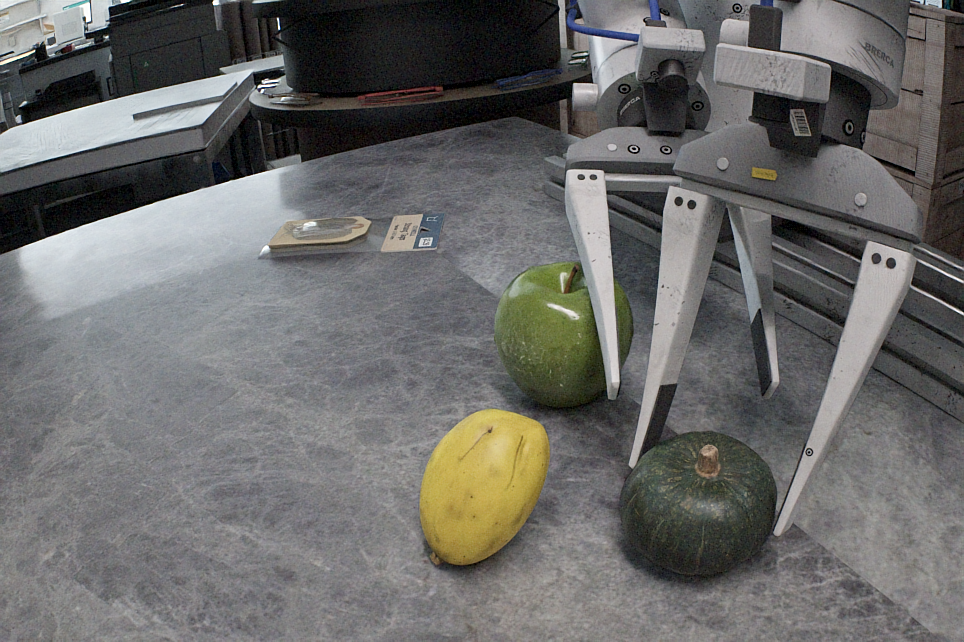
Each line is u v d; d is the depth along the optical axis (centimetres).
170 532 35.1
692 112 43.2
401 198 77.6
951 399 38.2
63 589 31.1
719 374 45.1
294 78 127.9
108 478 39.1
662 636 28.1
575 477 37.6
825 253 57.8
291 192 83.1
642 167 40.7
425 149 94.0
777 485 35.7
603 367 39.6
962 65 168.8
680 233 32.2
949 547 29.6
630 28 44.2
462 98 113.0
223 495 37.7
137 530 35.2
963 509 31.6
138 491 38.1
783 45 26.2
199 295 60.1
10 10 670.3
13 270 71.7
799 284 48.2
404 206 75.4
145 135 138.7
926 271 48.4
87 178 140.9
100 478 39.1
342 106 115.8
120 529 35.3
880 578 29.0
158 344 53.0
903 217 25.1
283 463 40.0
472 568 32.6
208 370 49.2
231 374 48.6
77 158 138.1
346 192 81.1
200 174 145.3
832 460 36.8
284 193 83.0
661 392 33.3
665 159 40.2
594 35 43.5
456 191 78.3
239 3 344.3
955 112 175.0
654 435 34.3
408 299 56.4
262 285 60.7
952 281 46.3
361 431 42.3
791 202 28.5
